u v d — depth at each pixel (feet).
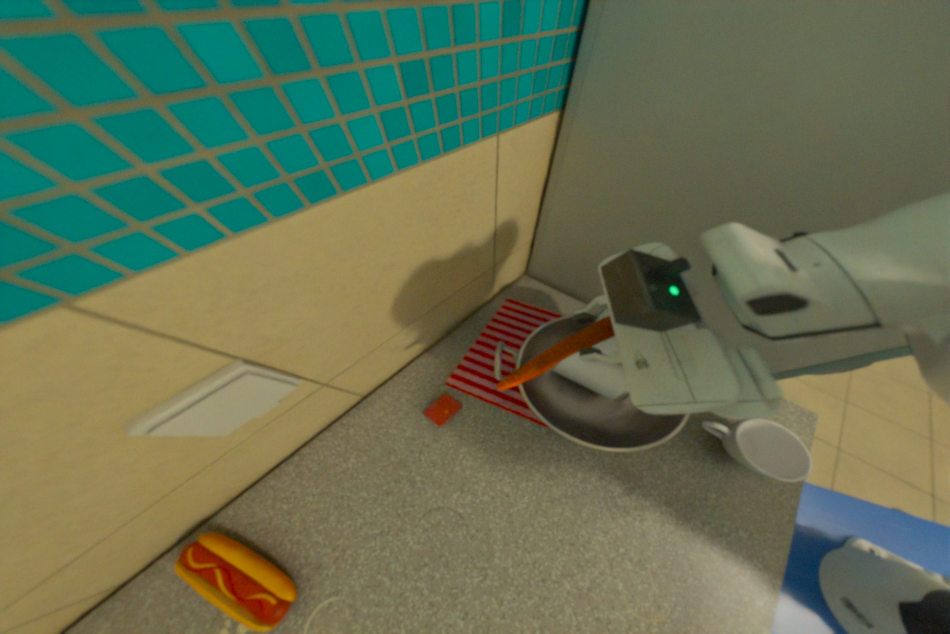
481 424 1.380
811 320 0.536
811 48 0.624
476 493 1.201
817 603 1.334
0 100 0.297
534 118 0.971
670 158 0.951
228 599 0.942
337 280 0.807
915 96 0.596
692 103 0.810
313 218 0.632
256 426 0.984
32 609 0.799
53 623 0.902
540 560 1.069
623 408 1.418
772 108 0.728
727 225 0.554
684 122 0.854
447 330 1.721
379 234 0.806
